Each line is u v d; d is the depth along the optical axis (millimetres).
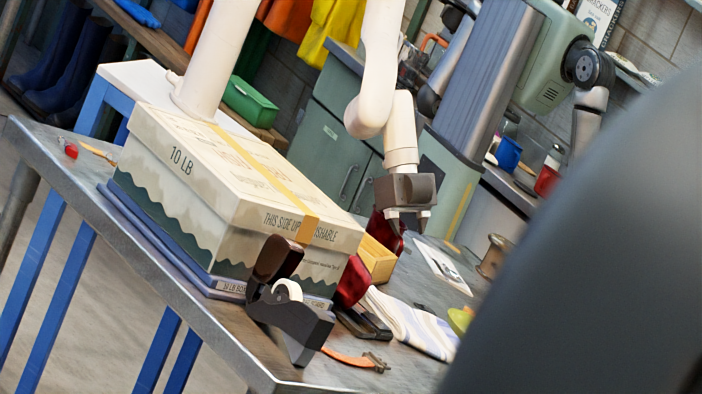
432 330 3496
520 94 5439
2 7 8227
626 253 361
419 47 6304
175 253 2906
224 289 2893
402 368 3191
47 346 4238
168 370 5525
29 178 3083
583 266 362
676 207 364
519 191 5944
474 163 5394
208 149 2972
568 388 355
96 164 3131
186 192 2898
